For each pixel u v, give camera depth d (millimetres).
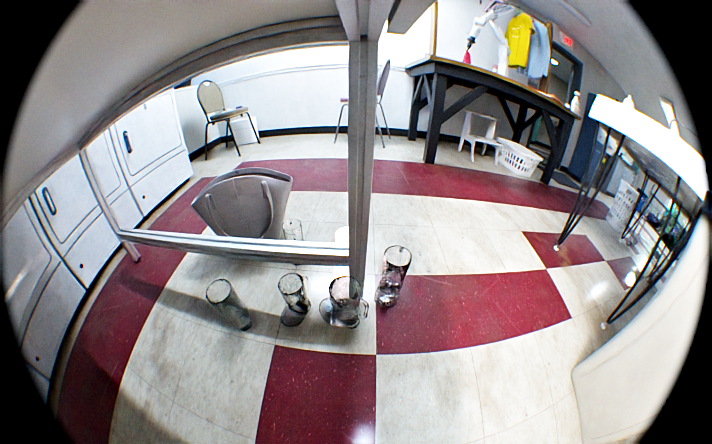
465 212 1088
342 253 527
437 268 769
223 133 2409
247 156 1844
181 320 527
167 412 257
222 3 92
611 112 272
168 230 919
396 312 625
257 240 557
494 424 294
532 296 619
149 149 909
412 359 498
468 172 1587
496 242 886
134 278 617
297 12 170
